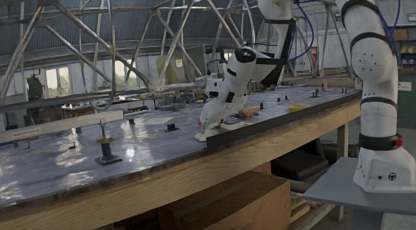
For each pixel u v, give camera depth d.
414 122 3.637
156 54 9.899
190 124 1.397
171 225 1.195
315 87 2.812
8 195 0.578
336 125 1.528
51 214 0.595
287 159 2.437
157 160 0.845
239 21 11.185
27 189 0.629
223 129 1.062
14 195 0.582
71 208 0.632
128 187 0.742
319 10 9.790
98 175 0.737
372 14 0.585
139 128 1.423
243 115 1.380
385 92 0.639
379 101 0.621
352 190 0.659
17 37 6.062
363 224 0.685
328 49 9.804
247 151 1.037
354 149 2.769
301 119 1.264
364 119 0.659
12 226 0.518
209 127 1.099
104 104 5.335
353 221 0.708
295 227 1.433
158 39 9.254
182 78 8.571
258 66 0.910
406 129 3.716
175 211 1.180
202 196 1.317
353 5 0.603
